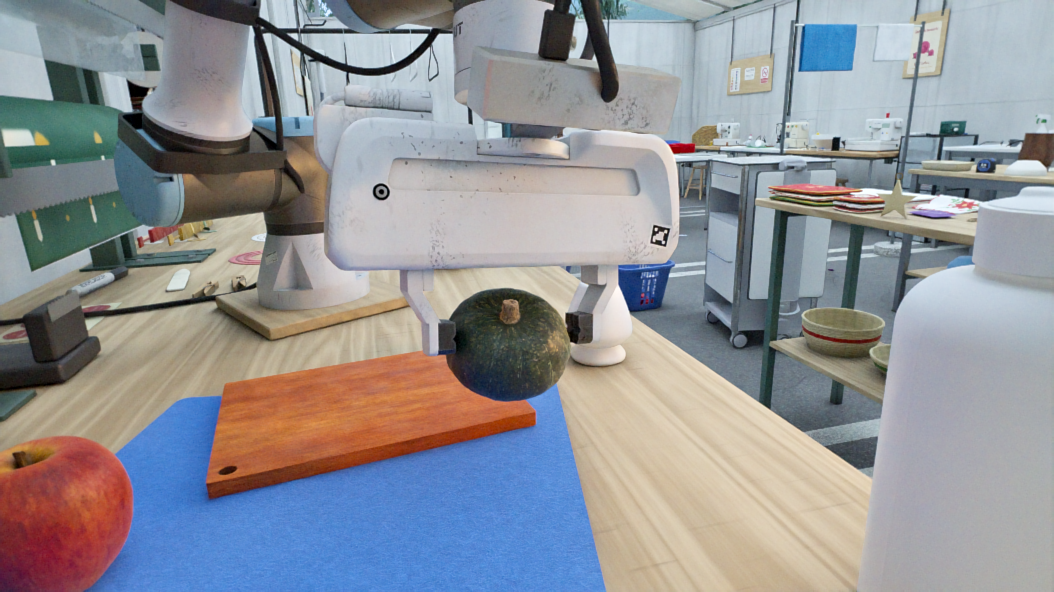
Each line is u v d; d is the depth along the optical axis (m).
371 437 0.380
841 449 1.972
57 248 0.593
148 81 1.036
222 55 0.504
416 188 0.296
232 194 0.579
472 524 0.309
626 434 0.401
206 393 0.488
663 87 0.258
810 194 1.856
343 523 0.314
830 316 2.128
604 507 0.325
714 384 0.472
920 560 0.204
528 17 0.294
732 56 8.231
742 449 0.378
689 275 4.267
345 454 0.362
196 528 0.314
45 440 0.274
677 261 4.707
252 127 0.618
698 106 9.187
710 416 0.421
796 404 2.292
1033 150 2.750
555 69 0.237
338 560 0.287
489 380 0.319
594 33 0.235
